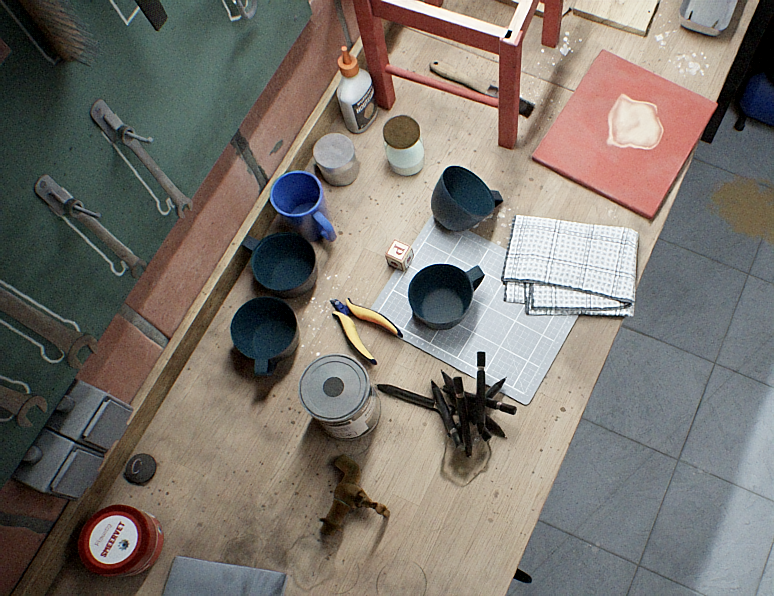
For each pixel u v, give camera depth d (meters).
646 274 2.182
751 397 2.072
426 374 1.133
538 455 1.098
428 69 1.302
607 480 1.996
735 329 2.133
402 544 1.056
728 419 2.052
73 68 0.712
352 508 1.071
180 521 1.061
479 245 1.197
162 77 0.830
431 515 1.069
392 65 1.303
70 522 1.014
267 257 1.159
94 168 0.790
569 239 1.181
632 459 2.015
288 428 1.105
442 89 1.181
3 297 0.715
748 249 2.212
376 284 1.177
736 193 2.265
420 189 1.230
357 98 1.183
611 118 1.261
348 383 1.005
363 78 1.176
